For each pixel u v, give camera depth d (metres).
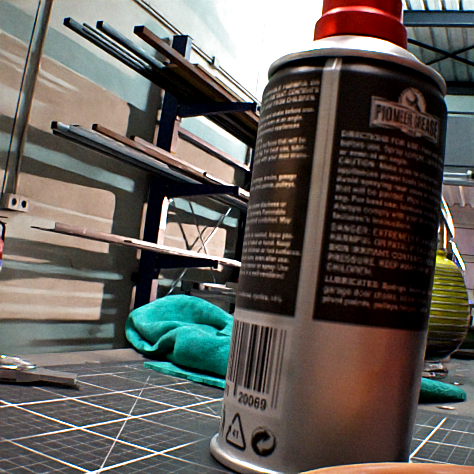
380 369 0.260
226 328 0.608
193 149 4.887
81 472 0.237
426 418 0.448
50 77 3.276
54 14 3.239
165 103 4.326
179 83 3.871
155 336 0.632
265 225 0.282
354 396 0.256
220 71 5.179
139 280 4.221
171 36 4.414
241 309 0.290
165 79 3.831
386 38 0.295
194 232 5.023
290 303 0.266
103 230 3.874
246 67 5.699
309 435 0.255
